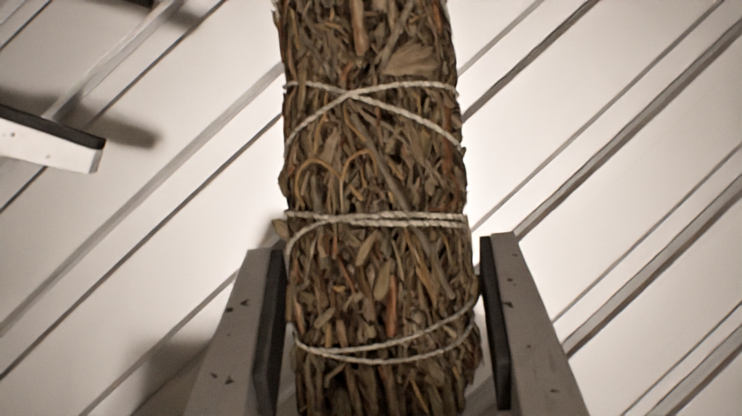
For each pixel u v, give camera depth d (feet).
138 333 0.781
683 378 0.830
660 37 0.779
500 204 0.784
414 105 0.497
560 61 0.778
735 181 0.818
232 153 0.815
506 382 0.447
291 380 0.784
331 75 0.498
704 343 0.830
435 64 0.506
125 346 0.781
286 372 0.784
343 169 0.483
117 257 0.817
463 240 0.505
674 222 0.825
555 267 0.785
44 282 0.779
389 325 0.469
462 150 0.536
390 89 0.494
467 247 0.508
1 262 0.776
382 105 0.489
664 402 0.820
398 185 0.486
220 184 0.777
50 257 0.777
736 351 0.794
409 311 0.472
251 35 0.773
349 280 0.475
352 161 0.485
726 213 0.786
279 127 0.776
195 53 0.773
